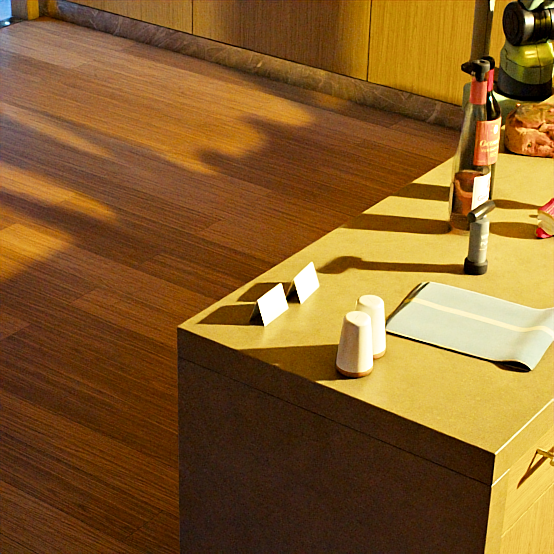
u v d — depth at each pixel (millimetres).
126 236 4810
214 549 2650
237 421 2483
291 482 2460
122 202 5040
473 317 2523
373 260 2716
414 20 5615
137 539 3415
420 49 5648
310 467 2418
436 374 2366
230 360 2436
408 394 2311
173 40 6395
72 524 3460
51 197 5063
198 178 5232
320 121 5738
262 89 6034
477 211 2611
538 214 2828
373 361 2397
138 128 5632
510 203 2952
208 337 2454
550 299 2599
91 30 6648
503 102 3815
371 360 2352
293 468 2444
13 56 6318
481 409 2278
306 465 2422
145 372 4067
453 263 2713
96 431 3805
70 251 4705
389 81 5792
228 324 2494
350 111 5840
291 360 2394
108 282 4526
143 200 5058
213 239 4805
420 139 5600
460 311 2541
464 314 2532
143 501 3545
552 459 2334
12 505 3519
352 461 2355
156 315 4351
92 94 5940
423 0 5557
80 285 4505
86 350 4164
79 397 3946
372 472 2337
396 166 5367
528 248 2775
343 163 5380
